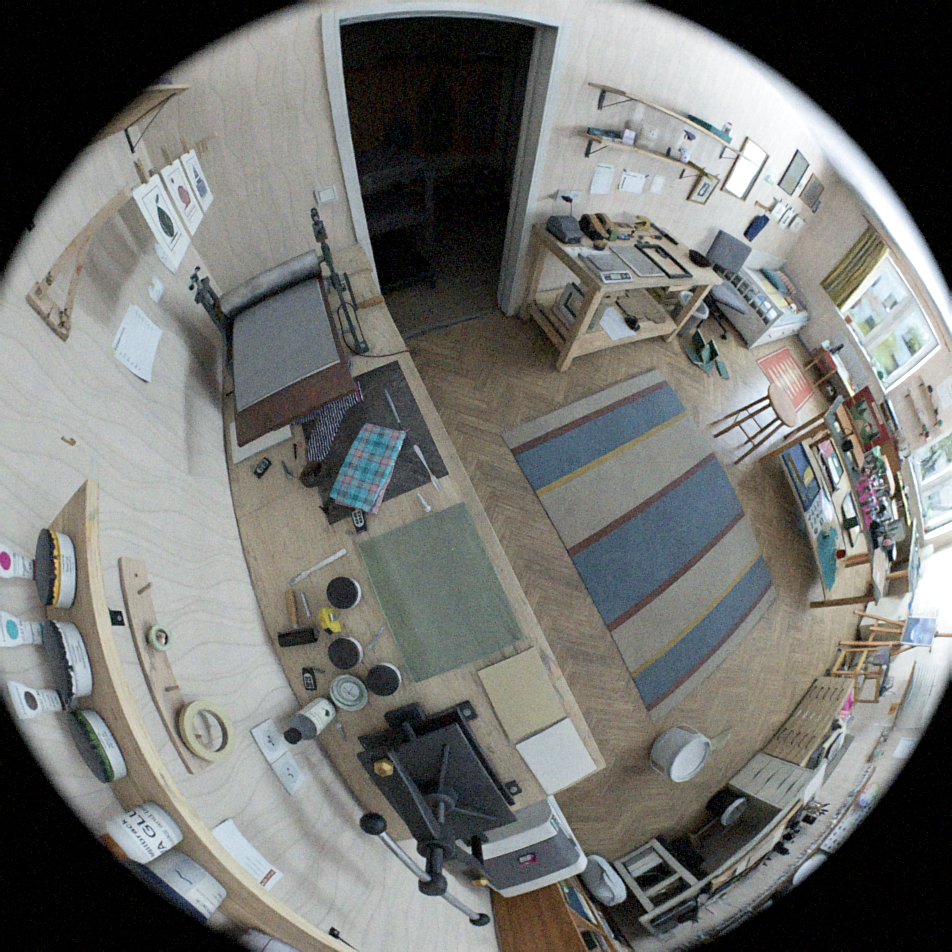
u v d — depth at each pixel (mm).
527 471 1737
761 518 1732
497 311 2085
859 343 1571
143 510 391
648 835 1024
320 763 533
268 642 652
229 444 812
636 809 1128
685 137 703
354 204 923
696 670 1424
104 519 279
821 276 1676
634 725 1338
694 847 827
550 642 1487
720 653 1451
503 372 1927
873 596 849
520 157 995
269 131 433
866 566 1632
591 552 1622
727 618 1518
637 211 1383
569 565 1606
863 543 1714
